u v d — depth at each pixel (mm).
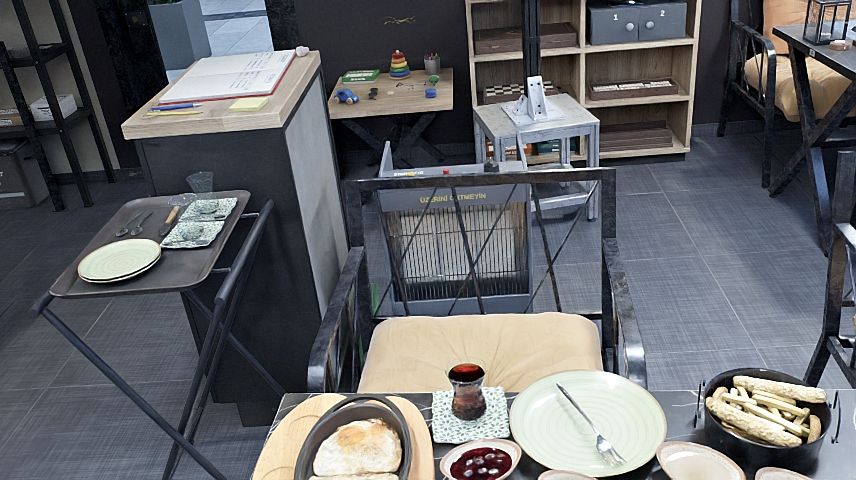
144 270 1528
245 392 2208
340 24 3762
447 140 4050
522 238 2109
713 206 3273
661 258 2928
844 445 1035
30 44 3501
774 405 1036
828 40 2730
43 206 3982
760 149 3773
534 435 1095
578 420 1117
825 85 3173
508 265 2135
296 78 2034
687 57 3527
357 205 1886
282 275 2005
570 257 2998
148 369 2589
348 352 2569
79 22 3791
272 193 1886
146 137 1820
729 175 3537
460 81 3889
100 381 2553
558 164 3497
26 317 2976
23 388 2558
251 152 1832
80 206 3935
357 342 2616
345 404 1134
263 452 1100
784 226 3060
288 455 1090
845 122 3898
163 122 1800
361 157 4106
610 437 1080
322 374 1503
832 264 1827
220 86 1981
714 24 3713
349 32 3780
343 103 3455
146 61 4039
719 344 2420
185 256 1608
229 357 2146
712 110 3929
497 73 3855
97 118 4042
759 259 2854
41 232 3688
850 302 1852
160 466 2161
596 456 1050
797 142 3808
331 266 2329
